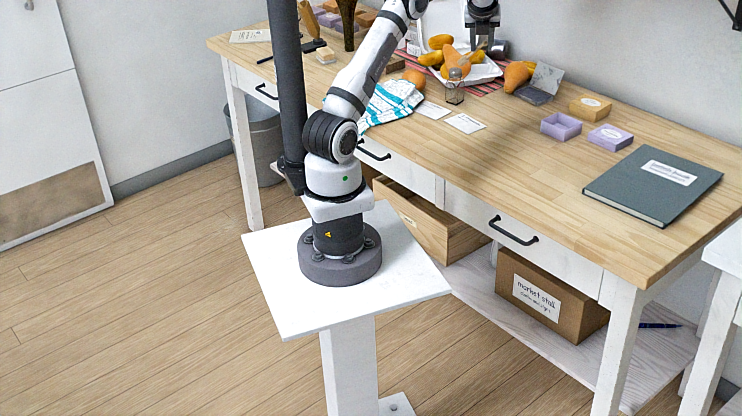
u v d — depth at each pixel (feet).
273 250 5.024
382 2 8.454
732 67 5.534
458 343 7.607
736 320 4.454
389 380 7.233
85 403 7.136
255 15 10.258
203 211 9.768
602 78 6.501
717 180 5.314
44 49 8.440
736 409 5.888
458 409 6.906
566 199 5.203
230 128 9.751
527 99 6.434
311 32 7.504
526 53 7.073
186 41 9.736
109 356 7.645
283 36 4.192
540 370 7.261
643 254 4.667
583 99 6.209
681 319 6.658
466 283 7.184
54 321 8.116
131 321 8.070
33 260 9.037
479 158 5.705
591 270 4.976
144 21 9.237
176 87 9.931
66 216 9.515
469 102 6.489
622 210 5.056
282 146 10.019
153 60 9.544
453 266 7.405
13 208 9.001
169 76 9.793
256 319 8.021
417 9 4.438
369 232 4.901
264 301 8.257
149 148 10.060
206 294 8.392
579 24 6.462
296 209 9.722
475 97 6.564
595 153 5.699
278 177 10.211
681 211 4.935
